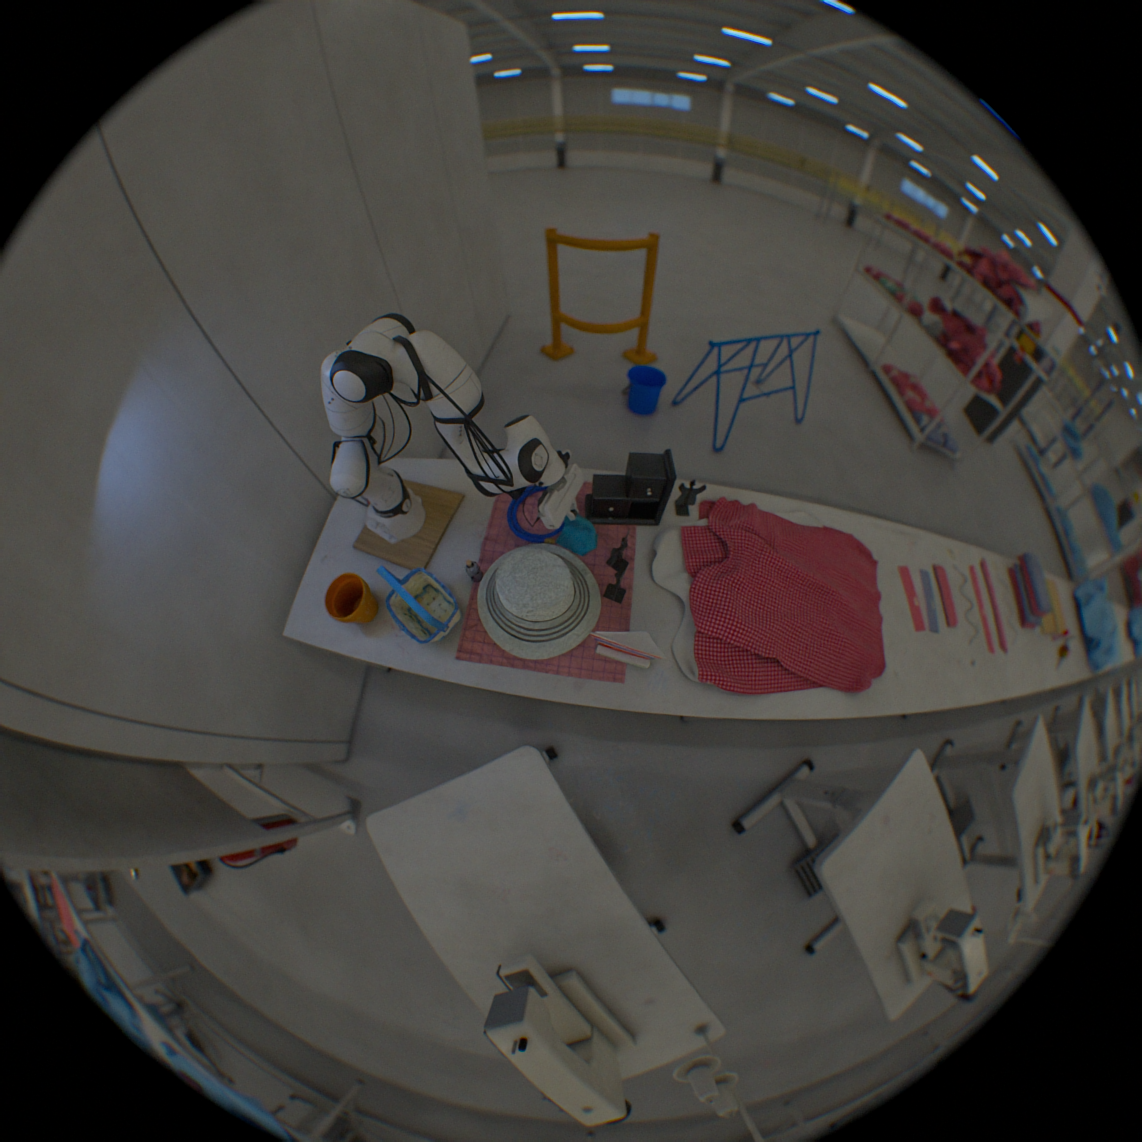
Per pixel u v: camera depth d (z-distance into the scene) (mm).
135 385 405
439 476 1209
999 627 759
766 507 1082
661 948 554
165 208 232
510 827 737
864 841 590
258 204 494
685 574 976
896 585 920
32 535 198
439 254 1617
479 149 1521
